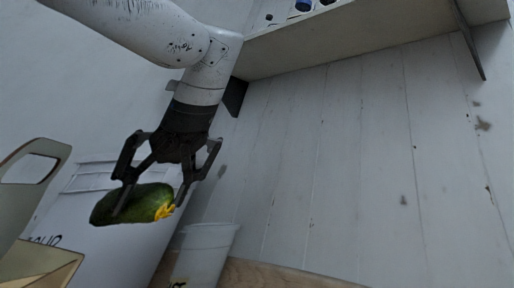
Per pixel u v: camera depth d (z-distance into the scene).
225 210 0.747
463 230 0.447
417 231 0.479
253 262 0.597
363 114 0.669
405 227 0.491
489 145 0.488
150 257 0.620
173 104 0.412
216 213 0.760
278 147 0.766
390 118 0.622
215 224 0.741
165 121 0.407
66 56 0.818
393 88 0.663
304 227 0.595
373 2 0.576
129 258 0.587
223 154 0.885
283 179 0.695
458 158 0.502
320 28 0.678
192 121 0.410
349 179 0.595
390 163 0.565
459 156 0.503
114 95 0.871
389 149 0.582
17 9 0.782
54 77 0.789
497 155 0.474
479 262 0.421
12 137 0.716
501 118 0.501
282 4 1.281
